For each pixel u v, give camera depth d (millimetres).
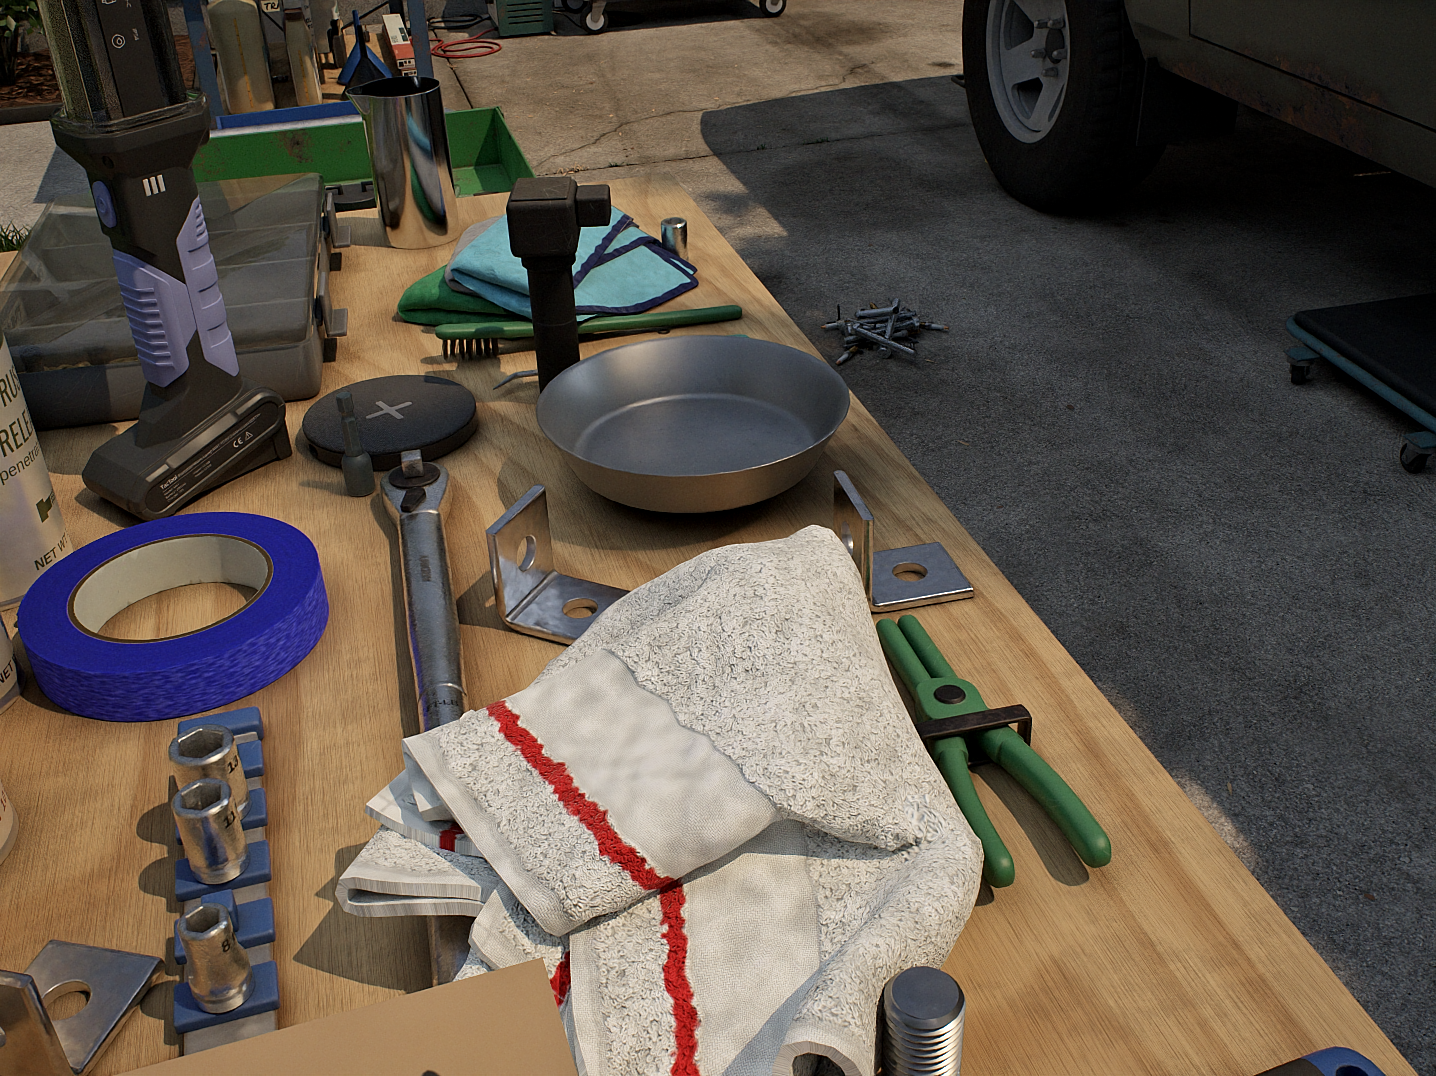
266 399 708
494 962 390
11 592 623
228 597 627
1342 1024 416
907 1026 345
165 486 680
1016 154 3295
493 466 721
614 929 401
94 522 686
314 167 1726
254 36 3346
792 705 425
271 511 690
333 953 452
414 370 821
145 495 672
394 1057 315
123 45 606
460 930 423
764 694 429
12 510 610
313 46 3453
